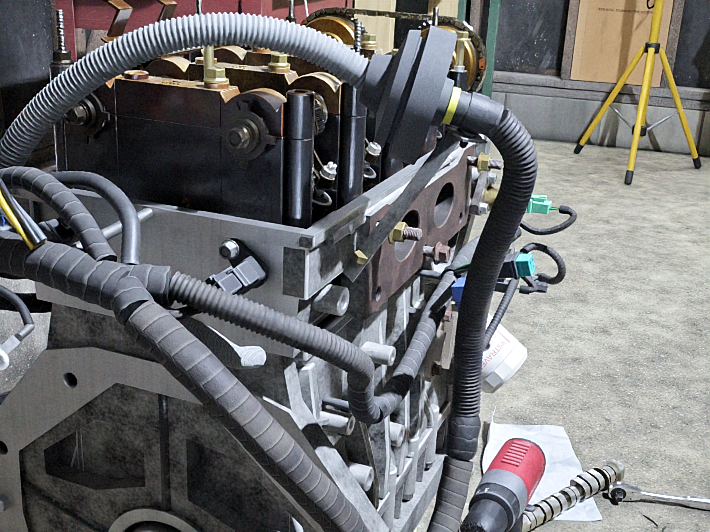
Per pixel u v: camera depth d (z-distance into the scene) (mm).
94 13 1640
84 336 709
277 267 615
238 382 522
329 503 562
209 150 631
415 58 567
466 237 1009
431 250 807
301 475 542
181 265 646
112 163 667
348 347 577
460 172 882
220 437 687
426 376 886
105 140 663
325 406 715
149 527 740
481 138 607
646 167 3550
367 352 765
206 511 718
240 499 723
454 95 589
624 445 1594
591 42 3751
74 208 549
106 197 571
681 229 2805
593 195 3130
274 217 628
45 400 743
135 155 657
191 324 556
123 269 533
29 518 803
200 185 643
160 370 685
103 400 723
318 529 673
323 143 703
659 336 2039
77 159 678
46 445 765
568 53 3790
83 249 546
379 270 706
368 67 589
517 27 3900
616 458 1553
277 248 611
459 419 736
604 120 3837
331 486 564
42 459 772
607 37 3727
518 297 2222
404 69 561
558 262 975
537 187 3197
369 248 617
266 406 656
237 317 543
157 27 563
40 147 2464
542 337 2007
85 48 2680
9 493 797
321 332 563
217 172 634
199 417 689
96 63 570
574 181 3298
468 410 735
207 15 563
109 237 593
